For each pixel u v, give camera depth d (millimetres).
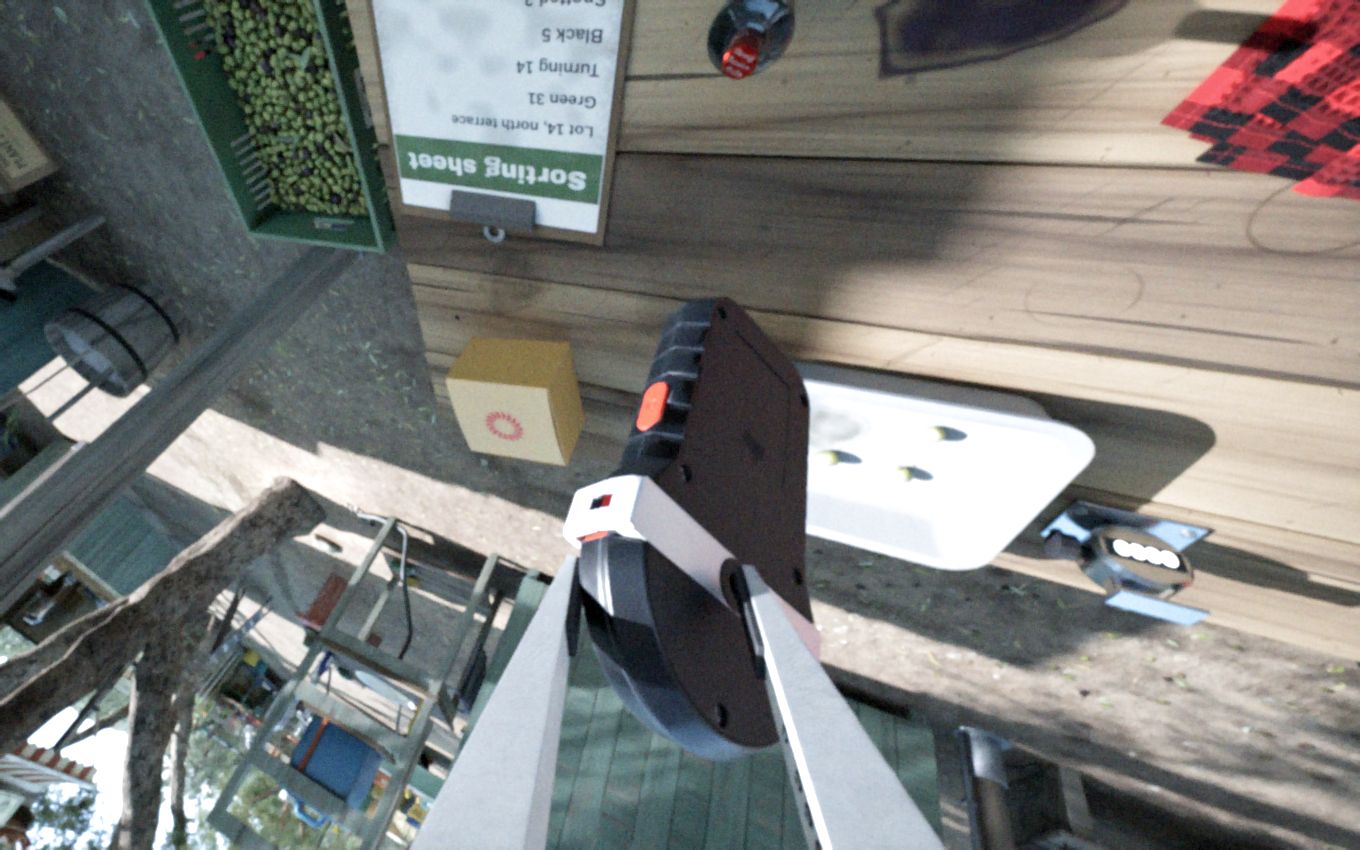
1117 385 409
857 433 528
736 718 149
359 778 2434
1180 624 1470
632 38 399
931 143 363
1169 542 466
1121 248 356
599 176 473
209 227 2216
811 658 124
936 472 520
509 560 3035
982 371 445
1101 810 2165
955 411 425
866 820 91
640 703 148
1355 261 314
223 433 3684
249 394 3095
